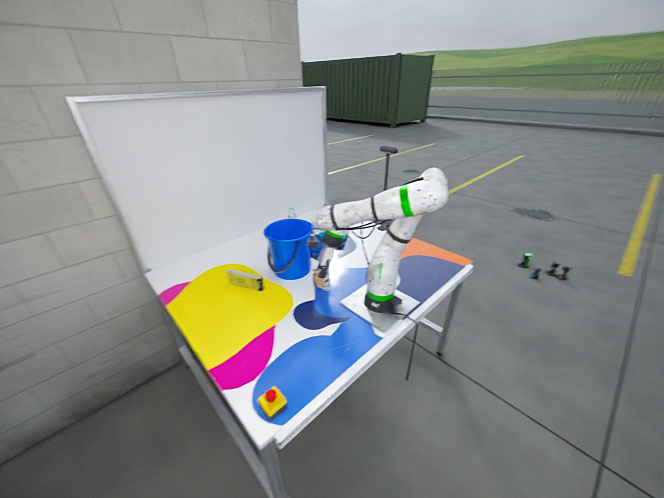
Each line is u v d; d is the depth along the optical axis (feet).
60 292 4.878
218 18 4.987
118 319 5.683
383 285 4.185
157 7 4.399
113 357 5.889
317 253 5.990
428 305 4.604
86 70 4.128
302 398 3.292
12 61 3.652
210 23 4.934
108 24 4.110
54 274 4.733
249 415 3.136
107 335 5.652
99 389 5.933
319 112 7.000
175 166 5.255
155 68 4.650
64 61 3.952
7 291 4.416
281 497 3.799
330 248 4.589
